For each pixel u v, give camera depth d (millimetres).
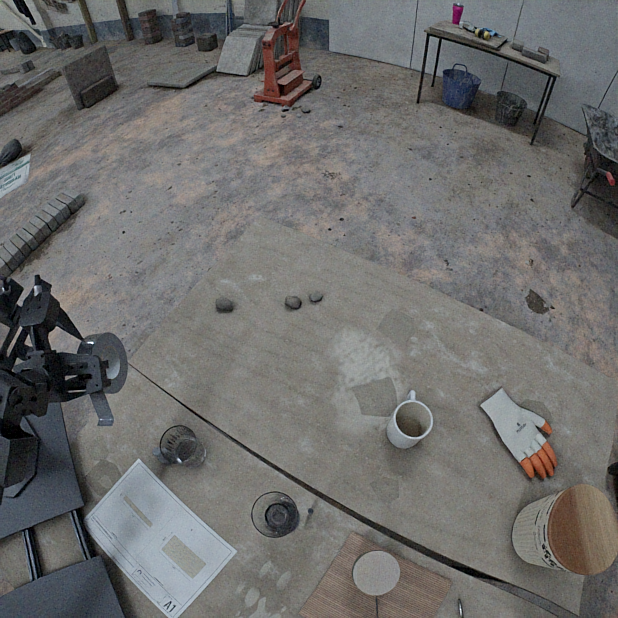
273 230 1116
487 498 670
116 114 3256
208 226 2209
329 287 989
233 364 869
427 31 2493
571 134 2976
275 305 961
